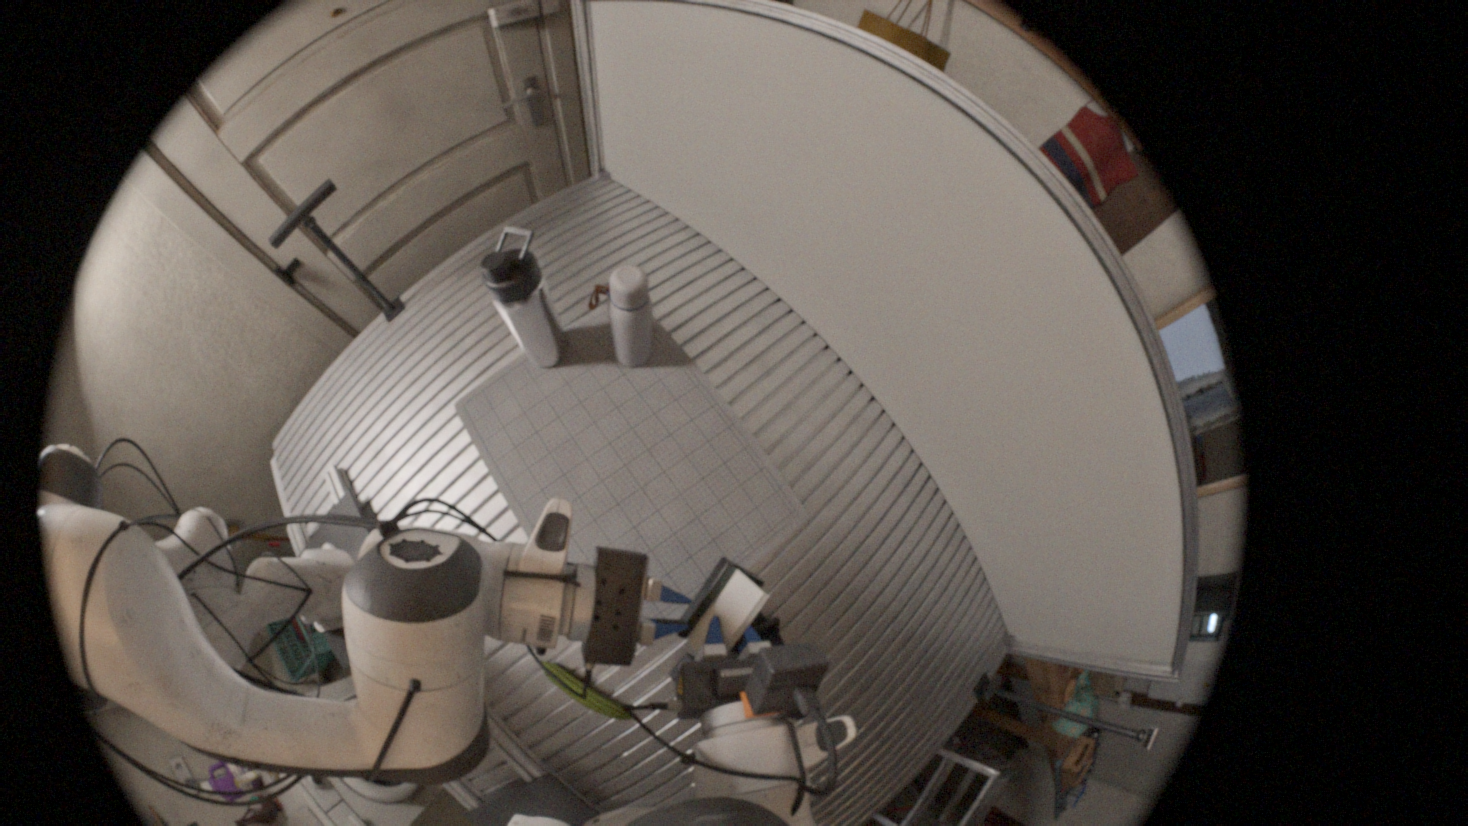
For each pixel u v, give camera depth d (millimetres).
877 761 520
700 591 339
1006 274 229
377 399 648
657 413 637
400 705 137
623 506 611
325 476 579
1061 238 114
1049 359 235
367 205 521
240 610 243
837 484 620
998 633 560
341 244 548
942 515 610
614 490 615
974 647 557
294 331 613
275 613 322
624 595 285
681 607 584
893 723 539
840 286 525
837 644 576
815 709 155
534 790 480
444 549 191
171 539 143
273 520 169
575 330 665
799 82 231
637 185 717
